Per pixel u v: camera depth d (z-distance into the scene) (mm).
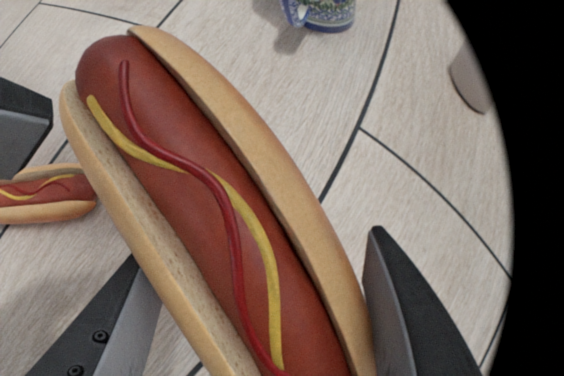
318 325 68
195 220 77
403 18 169
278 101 232
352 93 200
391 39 179
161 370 234
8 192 299
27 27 406
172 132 76
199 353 83
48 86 354
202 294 84
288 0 172
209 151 75
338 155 201
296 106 224
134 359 85
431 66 154
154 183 82
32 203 290
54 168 281
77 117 88
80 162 92
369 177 186
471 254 124
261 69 243
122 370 78
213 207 74
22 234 322
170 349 235
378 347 58
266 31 246
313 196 71
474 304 114
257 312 72
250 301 73
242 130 70
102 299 88
